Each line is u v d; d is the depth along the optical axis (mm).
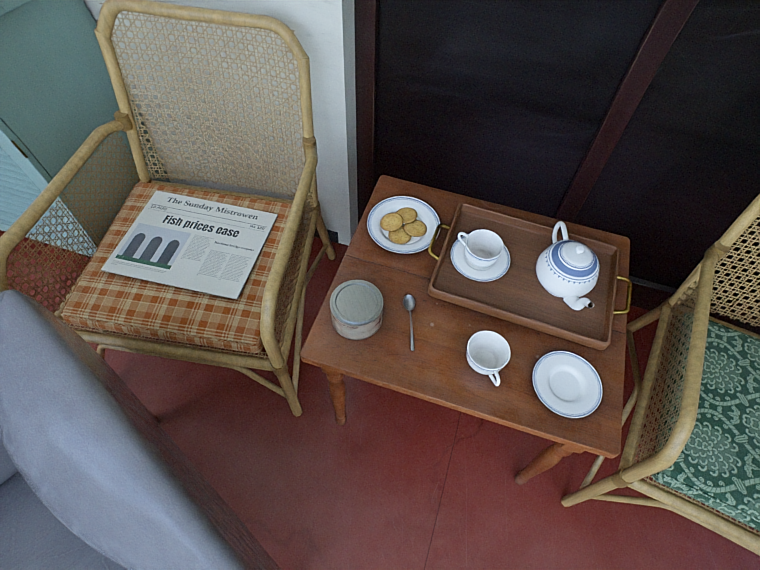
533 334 1049
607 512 1383
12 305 840
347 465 1416
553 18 1082
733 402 1107
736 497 1002
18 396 781
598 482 1171
